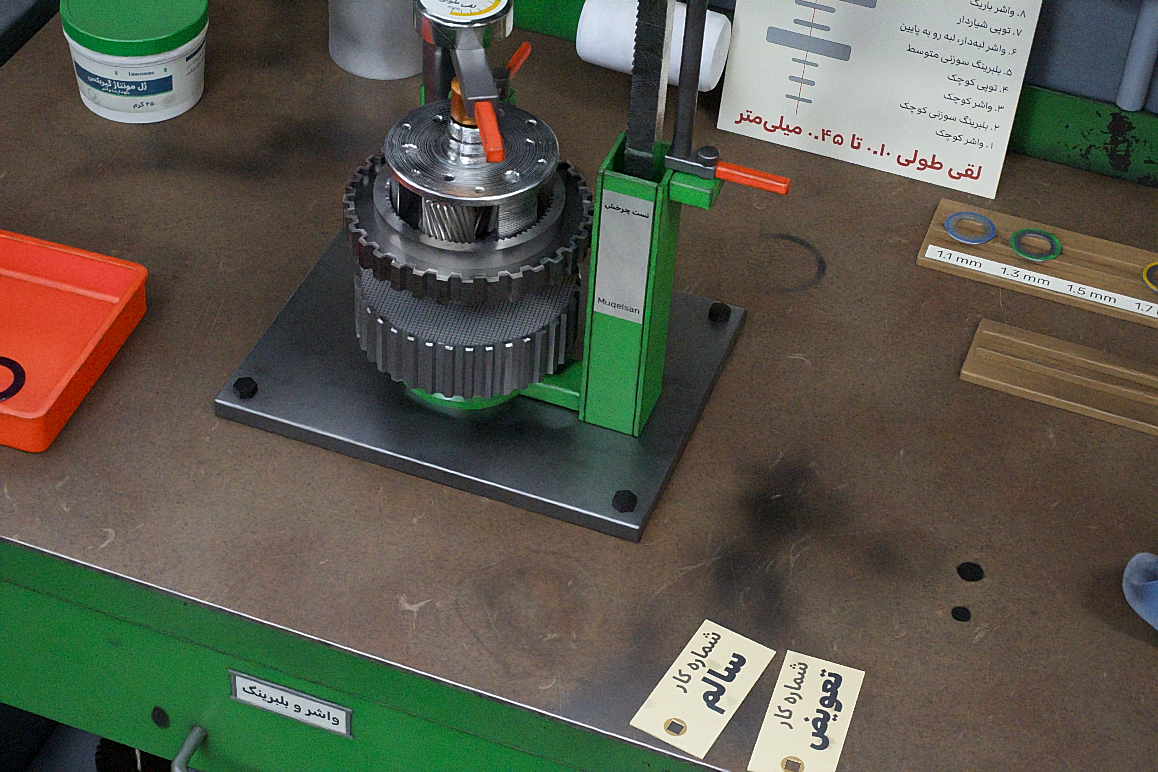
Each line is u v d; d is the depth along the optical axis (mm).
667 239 1270
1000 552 1315
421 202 1321
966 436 1389
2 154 1551
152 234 1494
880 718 1215
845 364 1434
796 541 1312
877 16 1533
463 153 1266
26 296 1433
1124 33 1546
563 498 1308
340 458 1343
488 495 1322
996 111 1540
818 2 1543
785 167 1591
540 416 1360
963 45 1523
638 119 1216
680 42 1535
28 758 1960
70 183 1531
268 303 1447
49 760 1972
